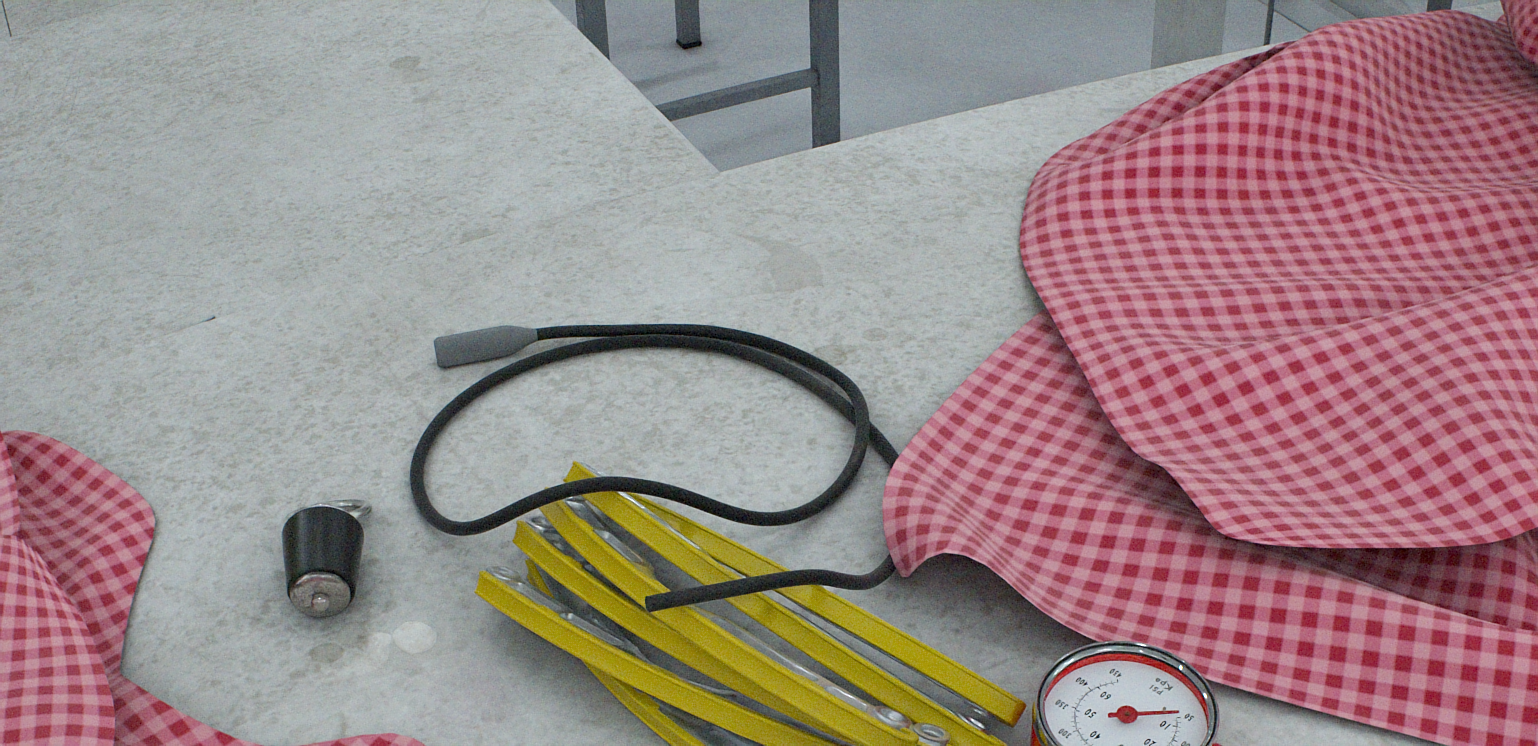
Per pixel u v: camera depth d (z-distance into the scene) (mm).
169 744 632
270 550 731
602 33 2229
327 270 959
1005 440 770
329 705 667
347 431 787
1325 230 877
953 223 901
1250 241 870
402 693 671
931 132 971
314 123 1086
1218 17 2473
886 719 595
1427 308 763
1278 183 899
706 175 1020
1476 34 1021
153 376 823
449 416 787
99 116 1113
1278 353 758
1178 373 767
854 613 654
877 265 874
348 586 692
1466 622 647
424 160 1044
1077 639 687
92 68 1169
